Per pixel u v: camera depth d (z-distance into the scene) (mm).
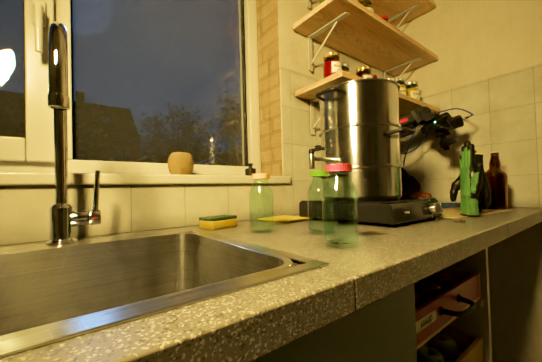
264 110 1161
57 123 561
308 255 415
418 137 1504
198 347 193
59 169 560
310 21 1064
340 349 348
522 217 816
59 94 386
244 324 217
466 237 526
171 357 182
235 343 211
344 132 807
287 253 419
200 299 250
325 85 999
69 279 529
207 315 221
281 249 462
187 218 826
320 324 270
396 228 664
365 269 335
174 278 649
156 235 638
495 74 1238
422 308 566
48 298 508
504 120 1209
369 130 781
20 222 598
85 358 167
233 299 253
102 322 208
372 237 551
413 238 528
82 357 168
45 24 726
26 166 717
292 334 247
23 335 192
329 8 990
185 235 663
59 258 522
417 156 1509
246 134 1175
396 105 818
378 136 781
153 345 180
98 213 595
